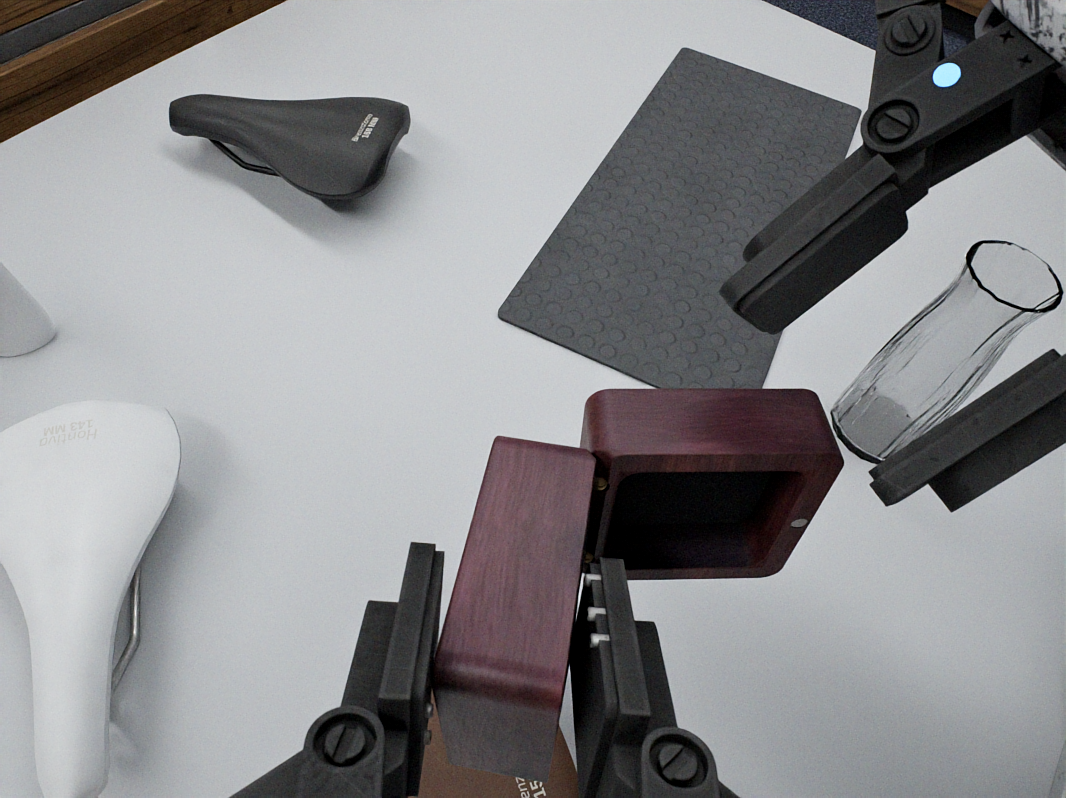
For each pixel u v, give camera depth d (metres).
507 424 0.610
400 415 0.606
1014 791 0.481
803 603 0.544
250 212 0.722
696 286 0.712
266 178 0.752
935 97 0.131
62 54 0.865
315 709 0.474
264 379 0.614
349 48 0.895
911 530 0.586
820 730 0.494
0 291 0.552
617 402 0.170
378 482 0.570
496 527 0.145
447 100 0.852
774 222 0.151
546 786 0.399
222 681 0.479
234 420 0.589
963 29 2.502
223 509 0.546
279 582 0.519
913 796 0.474
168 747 0.454
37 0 0.823
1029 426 0.123
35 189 0.716
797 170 0.828
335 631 0.504
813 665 0.518
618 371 0.651
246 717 0.468
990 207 0.831
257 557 0.528
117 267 0.669
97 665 0.428
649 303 0.694
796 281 0.148
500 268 0.708
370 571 0.530
